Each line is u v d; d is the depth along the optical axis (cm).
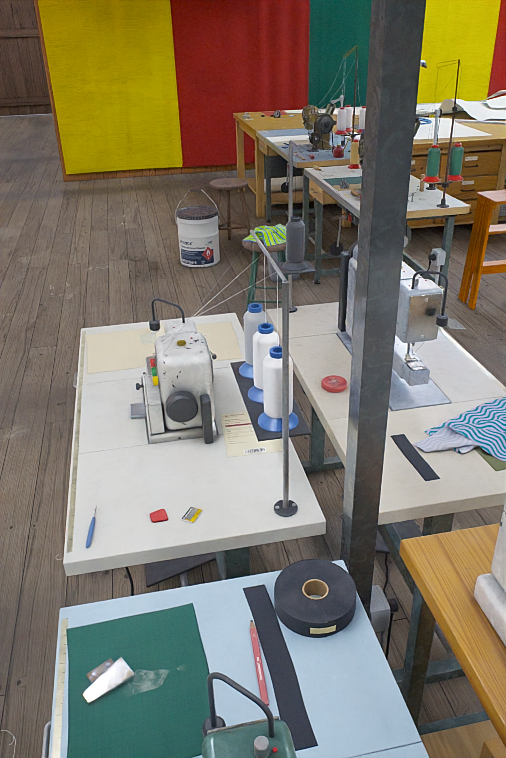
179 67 748.2
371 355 117.5
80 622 123.4
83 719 106.2
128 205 685.1
